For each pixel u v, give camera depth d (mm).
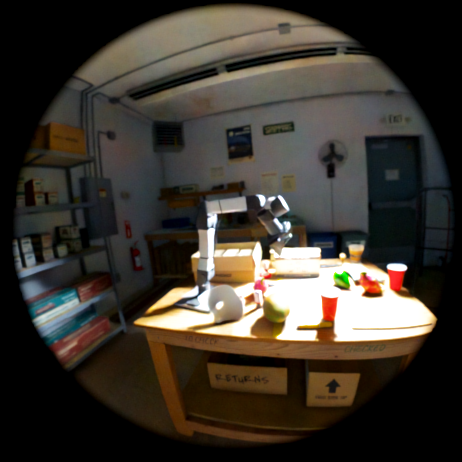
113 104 2312
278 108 2953
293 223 2440
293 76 2198
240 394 996
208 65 1867
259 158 3145
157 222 3351
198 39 1502
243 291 1003
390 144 2835
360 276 847
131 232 2745
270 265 1354
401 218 2958
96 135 2185
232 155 3242
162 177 3556
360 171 2804
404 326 567
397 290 806
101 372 1369
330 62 1756
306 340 606
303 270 1102
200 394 1010
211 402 955
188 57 1733
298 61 1805
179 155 3473
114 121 2457
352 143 2771
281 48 1674
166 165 3565
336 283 937
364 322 637
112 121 2423
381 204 2951
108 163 2377
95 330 1652
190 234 2769
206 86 2303
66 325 1615
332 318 683
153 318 811
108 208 2234
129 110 2627
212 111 3034
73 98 1820
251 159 3177
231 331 693
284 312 672
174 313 844
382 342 545
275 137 3035
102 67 1605
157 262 3097
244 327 710
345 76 2166
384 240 3078
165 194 3386
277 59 1774
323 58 1739
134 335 1885
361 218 2900
